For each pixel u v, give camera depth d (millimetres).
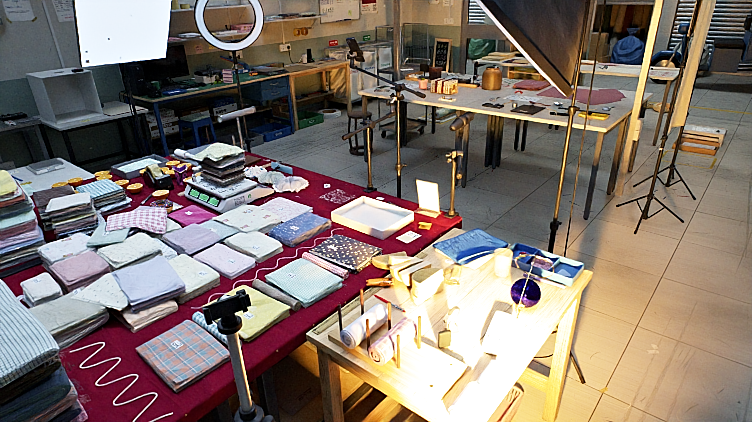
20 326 1173
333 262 1843
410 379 1284
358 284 1728
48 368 1108
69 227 2012
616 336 2552
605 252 3327
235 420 946
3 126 3983
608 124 3492
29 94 4429
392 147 5564
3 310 1239
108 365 1391
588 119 3612
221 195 2271
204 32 3194
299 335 1499
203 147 3214
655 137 5318
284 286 1686
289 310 1602
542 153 5226
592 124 3504
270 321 1514
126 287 1596
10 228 1881
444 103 4232
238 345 870
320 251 1896
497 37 7615
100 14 2597
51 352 1105
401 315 1566
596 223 3718
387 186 4511
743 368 2320
